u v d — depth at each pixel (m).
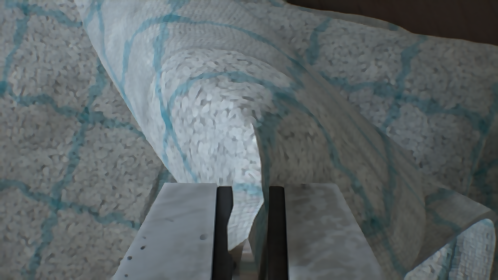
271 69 0.126
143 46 0.142
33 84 0.214
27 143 0.208
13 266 0.197
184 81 0.123
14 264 0.197
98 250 0.200
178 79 0.125
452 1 0.234
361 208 0.122
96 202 0.205
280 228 0.100
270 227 0.100
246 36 0.139
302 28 0.210
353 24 0.212
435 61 0.200
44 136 0.210
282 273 0.094
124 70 0.153
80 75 0.215
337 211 0.101
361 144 0.135
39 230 0.200
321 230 0.098
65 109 0.213
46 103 0.212
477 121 0.196
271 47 0.140
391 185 0.136
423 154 0.197
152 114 0.137
